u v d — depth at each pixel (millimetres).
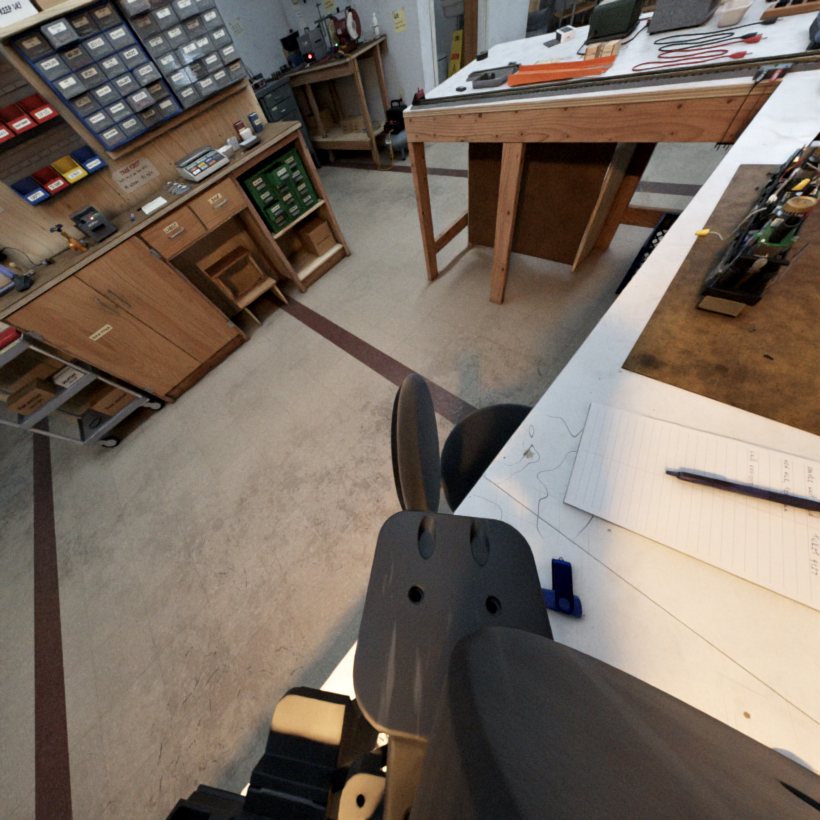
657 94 734
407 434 437
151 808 939
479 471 720
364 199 3019
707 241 434
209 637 1166
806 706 202
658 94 733
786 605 229
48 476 1992
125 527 1578
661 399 336
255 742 957
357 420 1540
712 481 267
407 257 2232
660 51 848
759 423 298
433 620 61
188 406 1986
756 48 707
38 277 1394
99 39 1261
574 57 1015
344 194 3235
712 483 269
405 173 3090
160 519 1543
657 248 457
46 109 1257
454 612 62
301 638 1079
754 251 342
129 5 1337
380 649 57
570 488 307
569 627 255
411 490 420
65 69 1304
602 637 247
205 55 1502
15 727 1183
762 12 803
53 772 1065
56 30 1145
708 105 695
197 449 1745
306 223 2316
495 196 1657
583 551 281
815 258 374
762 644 222
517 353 1492
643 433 316
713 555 250
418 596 71
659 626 241
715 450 290
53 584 1506
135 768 1006
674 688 222
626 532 280
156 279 1602
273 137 1648
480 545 75
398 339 1781
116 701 1134
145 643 1222
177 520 1510
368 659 56
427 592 65
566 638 252
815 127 506
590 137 883
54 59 1211
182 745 1005
